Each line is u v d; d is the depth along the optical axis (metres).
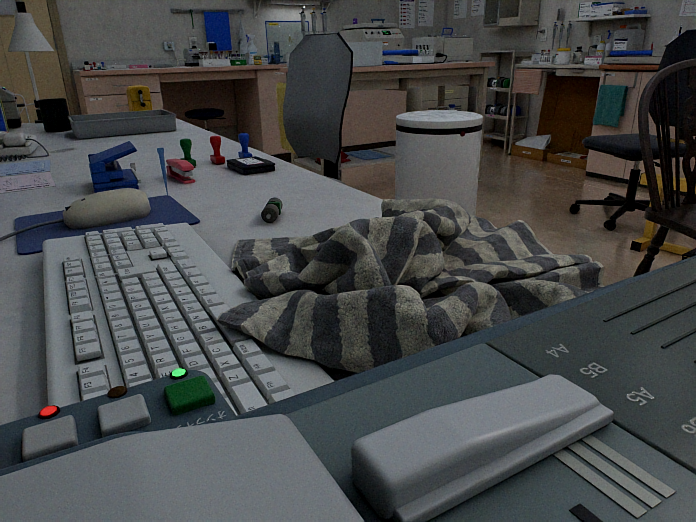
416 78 3.514
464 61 3.884
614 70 3.722
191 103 4.784
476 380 0.180
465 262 0.527
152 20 4.446
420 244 0.445
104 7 4.246
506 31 5.188
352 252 0.408
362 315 0.349
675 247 2.484
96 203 0.693
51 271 0.503
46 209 0.795
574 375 0.181
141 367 0.336
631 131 3.659
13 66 4.065
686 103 1.629
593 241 2.677
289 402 0.199
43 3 4.033
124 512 0.098
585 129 4.523
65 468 0.109
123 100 3.928
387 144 5.307
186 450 0.117
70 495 0.102
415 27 5.723
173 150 1.269
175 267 0.501
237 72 4.313
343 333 0.348
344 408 0.168
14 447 0.140
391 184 3.919
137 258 0.539
